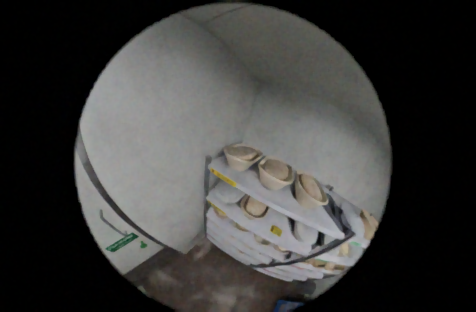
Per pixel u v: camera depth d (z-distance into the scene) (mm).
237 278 704
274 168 403
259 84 606
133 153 187
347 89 135
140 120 171
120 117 112
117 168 144
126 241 201
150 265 379
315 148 540
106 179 109
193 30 91
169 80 179
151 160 256
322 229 216
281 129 654
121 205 163
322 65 133
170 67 152
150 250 399
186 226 654
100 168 87
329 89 240
